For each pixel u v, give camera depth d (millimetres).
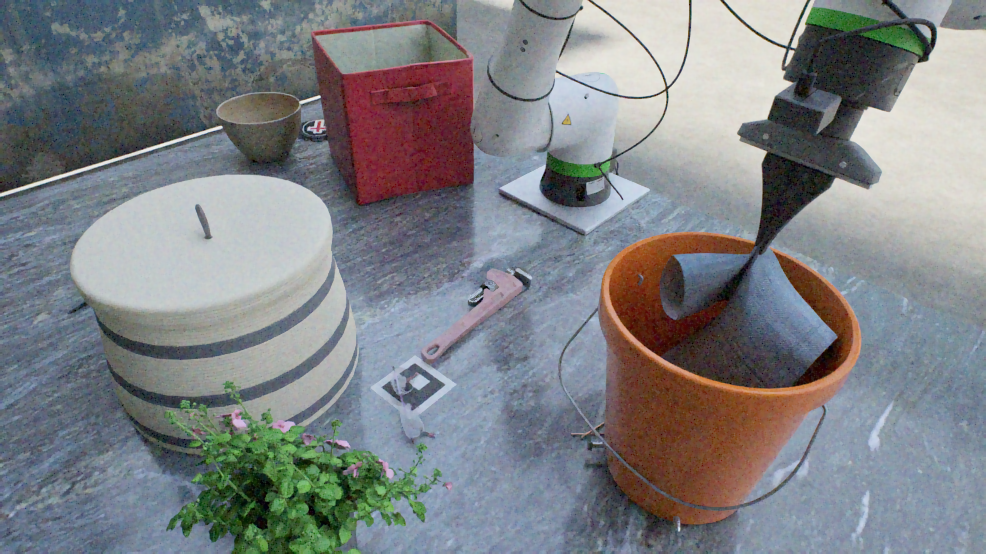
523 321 1033
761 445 627
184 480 777
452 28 4609
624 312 769
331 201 1319
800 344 638
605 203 1322
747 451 631
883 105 551
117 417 852
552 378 932
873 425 878
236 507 615
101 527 725
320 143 1535
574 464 813
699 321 817
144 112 3269
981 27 609
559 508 761
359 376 925
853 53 535
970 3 561
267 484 654
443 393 903
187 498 758
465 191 1368
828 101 513
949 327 1051
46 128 2974
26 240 1175
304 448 673
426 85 1208
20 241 1172
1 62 2743
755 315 654
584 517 753
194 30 3281
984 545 739
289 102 1477
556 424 864
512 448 830
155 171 1400
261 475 626
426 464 806
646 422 656
